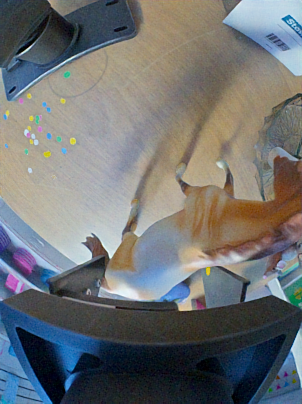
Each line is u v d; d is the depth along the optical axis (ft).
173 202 0.710
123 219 0.759
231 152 0.584
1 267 2.812
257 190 0.673
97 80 0.435
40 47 0.212
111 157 0.602
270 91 0.418
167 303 0.187
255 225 0.221
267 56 0.326
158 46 0.366
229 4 0.203
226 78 0.422
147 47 0.368
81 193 0.685
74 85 0.435
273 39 0.223
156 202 0.710
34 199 0.698
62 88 0.434
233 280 0.228
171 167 0.626
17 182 0.641
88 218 0.758
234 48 0.339
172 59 0.396
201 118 0.519
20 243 3.599
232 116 0.504
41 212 0.742
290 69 0.325
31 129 0.509
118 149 0.586
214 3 0.214
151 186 0.670
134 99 0.485
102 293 4.912
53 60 0.322
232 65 0.386
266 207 0.227
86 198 0.698
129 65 0.410
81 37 0.298
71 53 0.332
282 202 0.197
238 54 0.352
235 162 0.606
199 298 1.227
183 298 0.968
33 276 4.223
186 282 1.060
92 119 0.518
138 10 0.261
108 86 0.452
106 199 0.702
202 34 0.321
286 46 0.214
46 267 4.120
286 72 0.345
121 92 0.468
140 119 0.526
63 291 0.187
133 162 0.615
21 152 0.559
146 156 0.603
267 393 4.005
